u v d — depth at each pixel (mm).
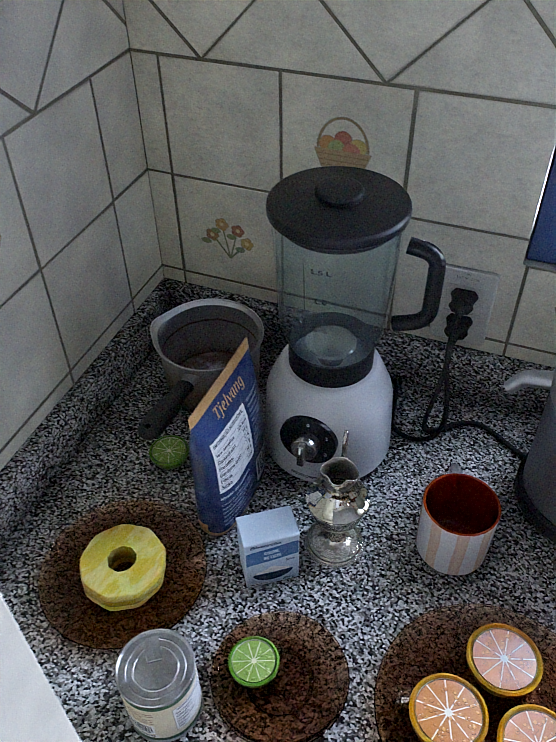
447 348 889
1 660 241
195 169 969
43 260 827
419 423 992
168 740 692
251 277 1058
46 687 275
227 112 894
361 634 771
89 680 739
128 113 919
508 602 796
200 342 1083
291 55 816
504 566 828
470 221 869
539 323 926
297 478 926
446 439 970
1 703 247
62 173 821
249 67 846
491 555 839
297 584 815
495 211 848
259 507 894
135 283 1044
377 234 675
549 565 828
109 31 839
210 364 1080
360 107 827
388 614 787
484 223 864
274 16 795
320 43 795
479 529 846
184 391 906
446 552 788
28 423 878
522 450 954
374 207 707
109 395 1012
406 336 1012
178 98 907
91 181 878
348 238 671
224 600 802
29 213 783
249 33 818
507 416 999
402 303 986
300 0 773
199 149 945
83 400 949
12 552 852
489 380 993
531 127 771
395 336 1012
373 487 913
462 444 963
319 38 792
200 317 1054
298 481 922
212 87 880
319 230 680
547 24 701
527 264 887
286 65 826
